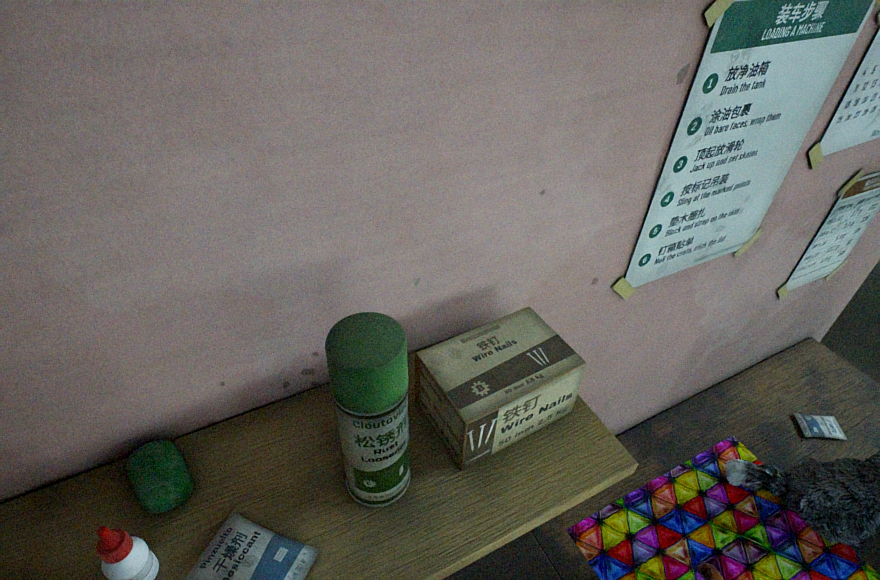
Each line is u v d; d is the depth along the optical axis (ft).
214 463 1.796
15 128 1.119
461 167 1.754
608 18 1.673
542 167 1.932
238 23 1.198
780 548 3.390
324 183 1.548
